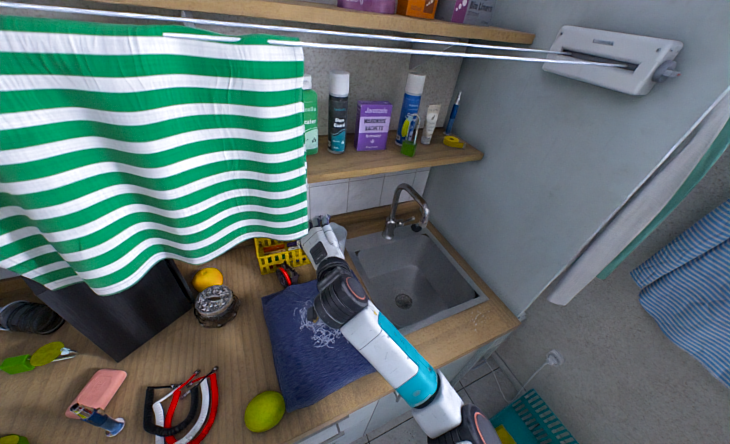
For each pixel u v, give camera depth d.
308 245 0.552
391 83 0.810
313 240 0.549
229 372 0.645
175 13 0.528
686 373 0.866
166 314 0.692
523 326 1.411
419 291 1.112
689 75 0.443
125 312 0.596
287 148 0.298
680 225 0.815
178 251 0.318
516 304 0.848
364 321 0.428
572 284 0.760
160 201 0.268
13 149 0.198
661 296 0.806
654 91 0.483
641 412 1.000
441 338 0.773
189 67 0.229
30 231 0.258
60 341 0.654
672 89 0.463
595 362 1.116
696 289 0.735
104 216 0.257
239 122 0.268
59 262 0.287
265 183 0.313
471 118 0.870
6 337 0.648
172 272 0.727
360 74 0.754
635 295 0.949
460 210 0.998
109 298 0.554
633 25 0.492
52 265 0.286
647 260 0.825
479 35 0.582
